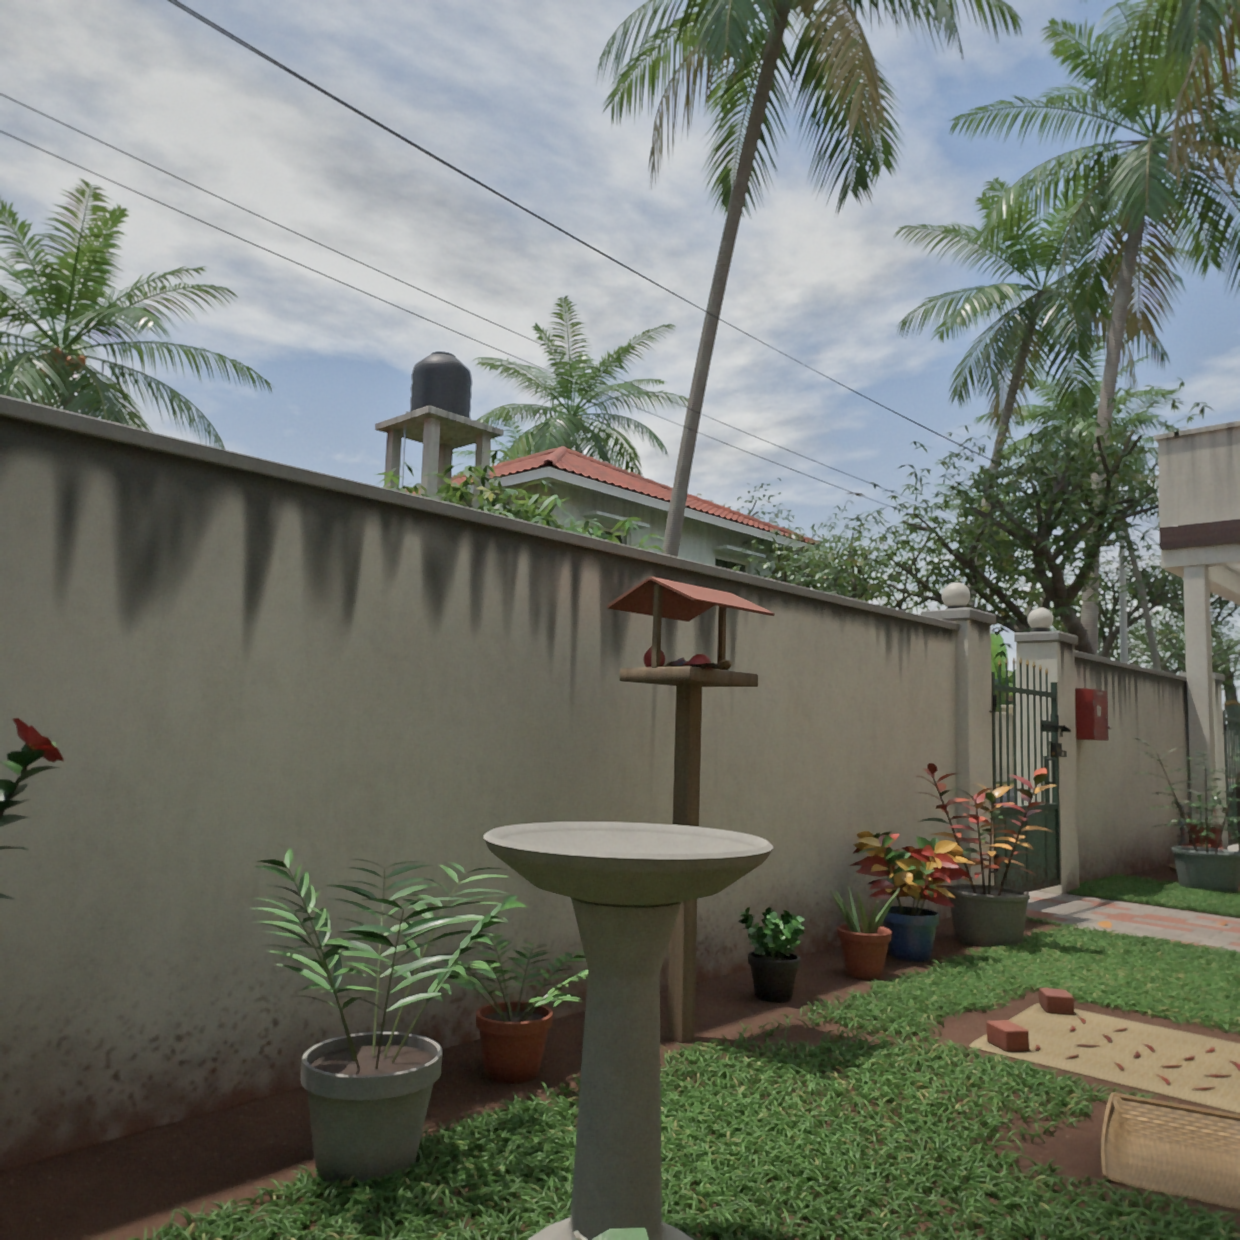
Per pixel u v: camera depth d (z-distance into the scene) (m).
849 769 4.429
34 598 2.064
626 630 3.387
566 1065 2.650
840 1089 2.483
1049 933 4.700
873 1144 2.219
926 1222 1.879
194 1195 1.893
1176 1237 1.839
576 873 1.458
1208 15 12.108
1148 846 7.554
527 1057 2.508
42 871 2.052
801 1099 2.425
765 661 3.990
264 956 2.387
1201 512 8.542
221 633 2.345
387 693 2.671
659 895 1.494
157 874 2.215
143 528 2.227
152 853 2.209
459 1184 1.931
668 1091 2.486
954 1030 3.111
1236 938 4.888
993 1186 2.023
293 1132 2.181
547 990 3.043
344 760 2.566
